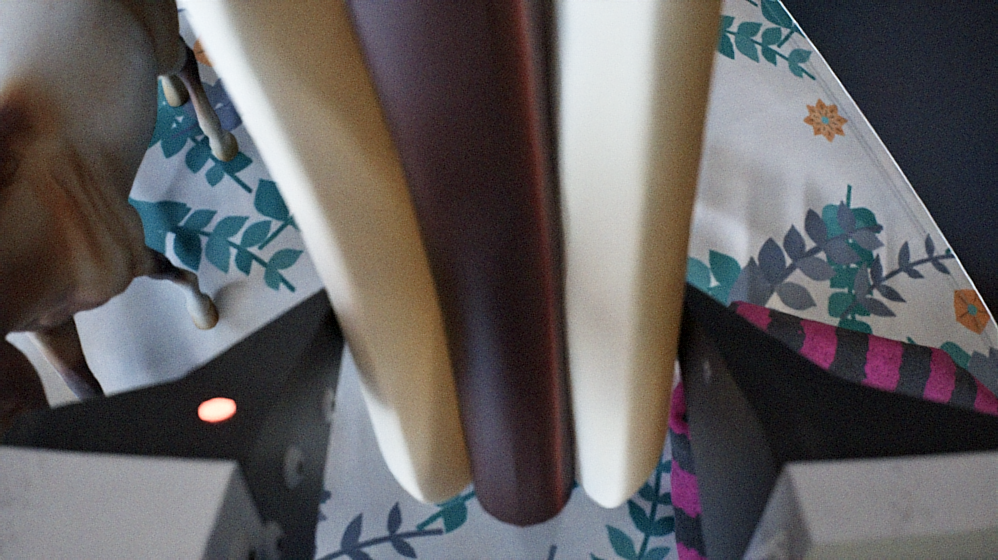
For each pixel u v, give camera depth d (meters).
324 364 0.119
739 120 0.305
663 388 0.122
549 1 0.073
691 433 0.121
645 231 0.089
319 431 0.115
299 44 0.071
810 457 0.082
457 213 0.092
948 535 0.069
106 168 0.169
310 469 0.109
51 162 0.148
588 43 0.070
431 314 0.117
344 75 0.078
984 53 0.234
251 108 0.075
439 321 0.119
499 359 0.115
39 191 0.144
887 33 0.275
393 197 0.097
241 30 0.065
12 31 0.158
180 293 0.264
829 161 0.301
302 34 0.071
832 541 0.069
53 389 0.249
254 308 0.264
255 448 0.085
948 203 0.282
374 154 0.089
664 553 0.243
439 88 0.073
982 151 0.254
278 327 0.115
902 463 0.077
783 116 0.308
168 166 0.282
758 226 0.288
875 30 0.281
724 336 0.111
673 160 0.082
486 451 0.132
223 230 0.274
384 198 0.096
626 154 0.079
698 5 0.065
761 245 0.285
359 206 0.094
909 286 0.284
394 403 0.122
